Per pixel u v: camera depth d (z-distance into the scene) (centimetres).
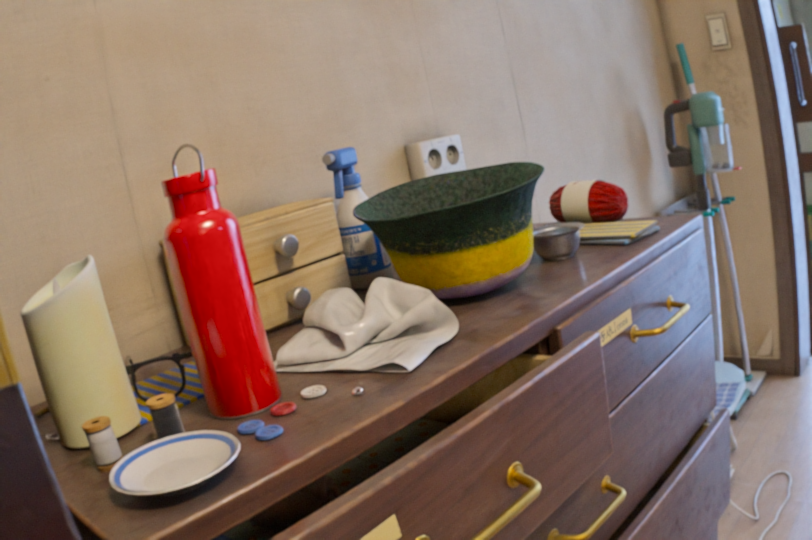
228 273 60.8
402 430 89.0
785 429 185.3
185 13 94.9
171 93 94.0
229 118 101.1
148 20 90.7
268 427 58.2
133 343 90.0
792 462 167.2
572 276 89.3
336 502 47.7
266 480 49.6
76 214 84.1
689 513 101.6
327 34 114.5
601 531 84.6
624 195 114.4
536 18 160.3
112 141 87.6
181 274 60.2
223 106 100.3
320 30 113.4
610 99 186.0
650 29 209.6
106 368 61.4
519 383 62.8
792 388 209.0
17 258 78.2
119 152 88.5
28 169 79.0
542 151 160.2
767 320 220.9
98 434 54.3
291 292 91.2
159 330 93.0
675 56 218.3
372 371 68.9
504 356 70.1
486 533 52.0
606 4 187.7
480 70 144.0
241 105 102.6
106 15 85.9
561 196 120.1
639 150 198.4
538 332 74.5
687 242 103.9
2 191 76.5
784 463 168.1
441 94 135.1
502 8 150.4
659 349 95.9
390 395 61.5
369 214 92.8
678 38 215.4
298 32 110.1
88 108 84.9
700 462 103.8
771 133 202.2
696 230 108.5
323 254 97.6
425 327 77.9
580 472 69.4
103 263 87.0
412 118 129.2
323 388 65.3
